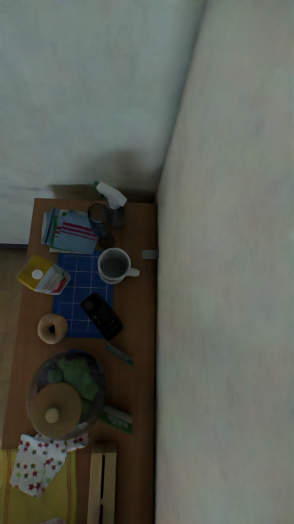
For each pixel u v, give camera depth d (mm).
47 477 580
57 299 675
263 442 146
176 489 365
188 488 302
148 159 631
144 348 663
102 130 532
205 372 255
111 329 648
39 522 562
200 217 293
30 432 602
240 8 202
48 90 437
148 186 770
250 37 182
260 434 150
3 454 587
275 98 147
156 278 712
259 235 159
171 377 435
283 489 127
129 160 637
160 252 645
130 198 857
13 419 606
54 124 518
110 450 572
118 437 611
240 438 175
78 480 586
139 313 684
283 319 132
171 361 440
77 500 575
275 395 136
